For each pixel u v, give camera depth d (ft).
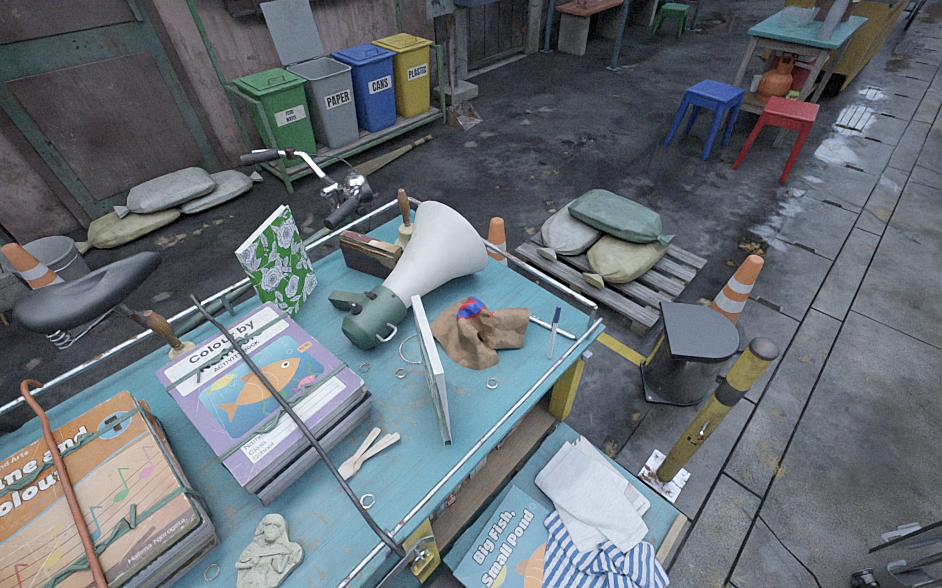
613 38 17.563
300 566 1.899
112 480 1.875
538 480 3.207
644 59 15.802
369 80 9.841
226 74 9.335
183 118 8.962
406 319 2.916
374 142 10.541
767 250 8.079
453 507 3.155
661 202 9.235
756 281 7.492
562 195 9.461
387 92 10.377
